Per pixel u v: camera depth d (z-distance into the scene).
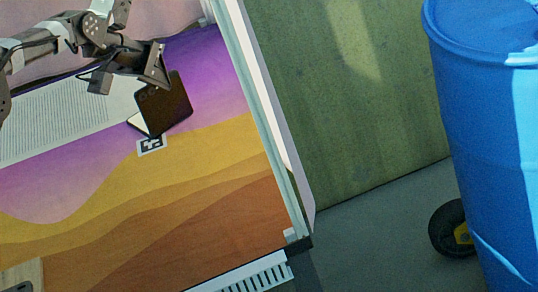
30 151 2.084
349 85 2.769
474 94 1.880
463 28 1.905
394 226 2.791
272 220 1.718
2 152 2.105
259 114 1.538
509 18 1.901
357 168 2.895
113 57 1.888
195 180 1.870
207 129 2.015
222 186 1.835
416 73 2.837
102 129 2.101
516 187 1.942
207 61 2.264
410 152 2.944
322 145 2.817
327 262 2.720
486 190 2.007
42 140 2.113
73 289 1.670
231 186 1.829
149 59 1.913
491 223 2.058
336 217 2.878
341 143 2.839
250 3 2.555
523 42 1.833
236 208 1.769
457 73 1.893
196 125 2.037
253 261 1.642
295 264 1.690
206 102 2.108
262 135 1.550
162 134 2.034
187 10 2.431
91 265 1.715
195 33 2.399
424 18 1.980
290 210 1.628
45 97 2.276
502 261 2.103
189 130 2.026
